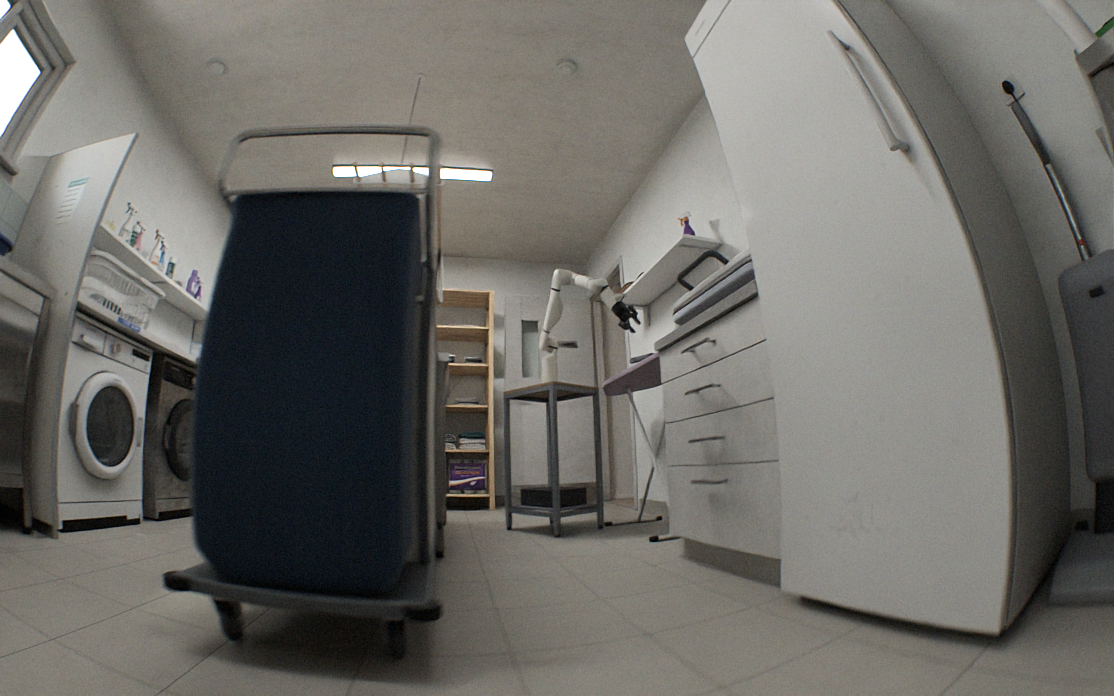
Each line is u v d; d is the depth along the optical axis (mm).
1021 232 635
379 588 637
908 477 580
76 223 922
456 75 2133
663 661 665
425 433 986
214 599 570
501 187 3286
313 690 490
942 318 530
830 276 803
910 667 396
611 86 2268
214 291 658
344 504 634
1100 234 399
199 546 539
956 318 501
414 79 2122
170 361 1667
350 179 2983
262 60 1714
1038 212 589
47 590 383
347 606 586
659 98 2350
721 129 1177
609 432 4331
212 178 2597
